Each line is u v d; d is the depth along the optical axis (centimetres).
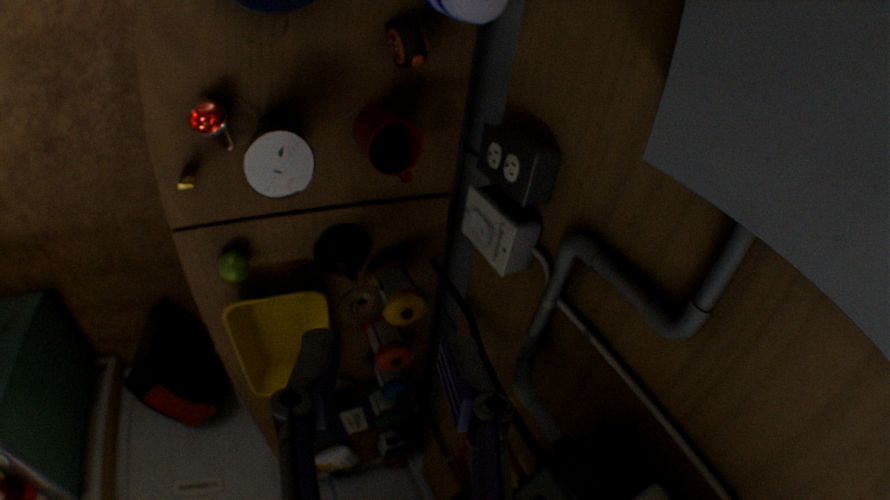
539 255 44.9
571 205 39.7
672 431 27.7
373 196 61.5
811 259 10.4
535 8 37.8
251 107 43.9
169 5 30.1
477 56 61.9
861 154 7.3
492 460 7.5
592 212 36.9
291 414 7.9
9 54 48.1
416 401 110.7
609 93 31.6
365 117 49.5
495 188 51.4
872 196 7.1
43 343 85.4
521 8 49.0
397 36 42.2
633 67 28.2
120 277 122.2
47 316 92.6
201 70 37.5
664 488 28.8
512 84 45.4
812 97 9.0
